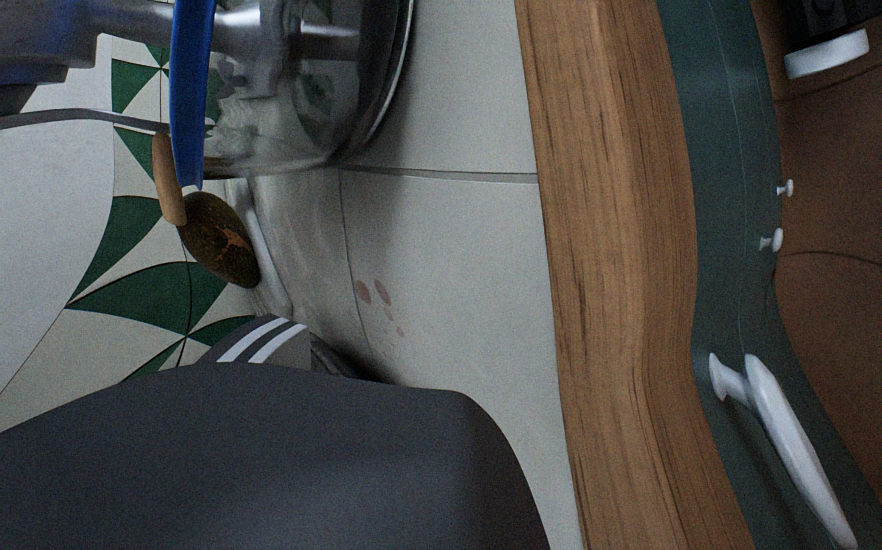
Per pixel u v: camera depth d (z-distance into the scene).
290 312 0.206
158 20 0.213
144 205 0.312
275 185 0.226
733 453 0.127
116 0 0.188
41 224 0.258
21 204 0.256
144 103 0.380
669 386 0.055
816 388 0.463
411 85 0.122
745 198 0.263
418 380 0.096
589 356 0.057
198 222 0.201
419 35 0.122
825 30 0.476
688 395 0.060
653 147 0.076
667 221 0.072
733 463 0.123
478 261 0.089
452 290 0.093
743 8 0.547
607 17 0.078
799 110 0.628
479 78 0.099
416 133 0.116
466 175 0.097
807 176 0.570
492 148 0.092
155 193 0.337
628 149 0.068
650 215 0.067
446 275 0.096
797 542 0.143
